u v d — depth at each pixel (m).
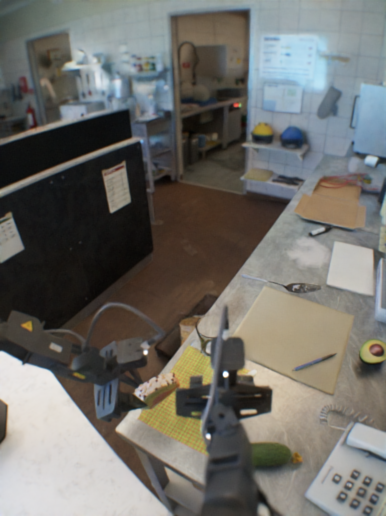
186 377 0.727
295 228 1.322
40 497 0.468
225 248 2.817
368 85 1.981
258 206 3.542
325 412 0.619
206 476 0.274
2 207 1.351
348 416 0.622
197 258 2.694
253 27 2.725
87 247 1.933
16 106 5.273
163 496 0.880
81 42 3.808
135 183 2.172
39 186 1.501
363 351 0.726
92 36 3.673
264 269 1.083
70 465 0.526
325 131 2.935
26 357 0.432
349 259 1.101
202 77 5.265
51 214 1.619
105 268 2.144
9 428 0.580
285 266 1.095
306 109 2.917
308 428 0.608
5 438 0.559
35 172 1.524
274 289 0.988
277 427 0.615
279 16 2.552
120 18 3.343
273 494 0.500
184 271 2.543
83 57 3.768
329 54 2.511
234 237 2.976
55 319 1.846
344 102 2.694
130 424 0.629
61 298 1.848
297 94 2.871
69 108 4.026
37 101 4.902
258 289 0.995
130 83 3.797
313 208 1.480
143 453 0.632
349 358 0.754
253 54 2.878
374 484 0.458
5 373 0.699
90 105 3.927
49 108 5.453
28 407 0.626
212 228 3.131
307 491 0.483
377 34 2.224
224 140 5.432
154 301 2.248
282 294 0.966
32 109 4.966
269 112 3.128
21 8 3.970
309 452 0.564
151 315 2.129
